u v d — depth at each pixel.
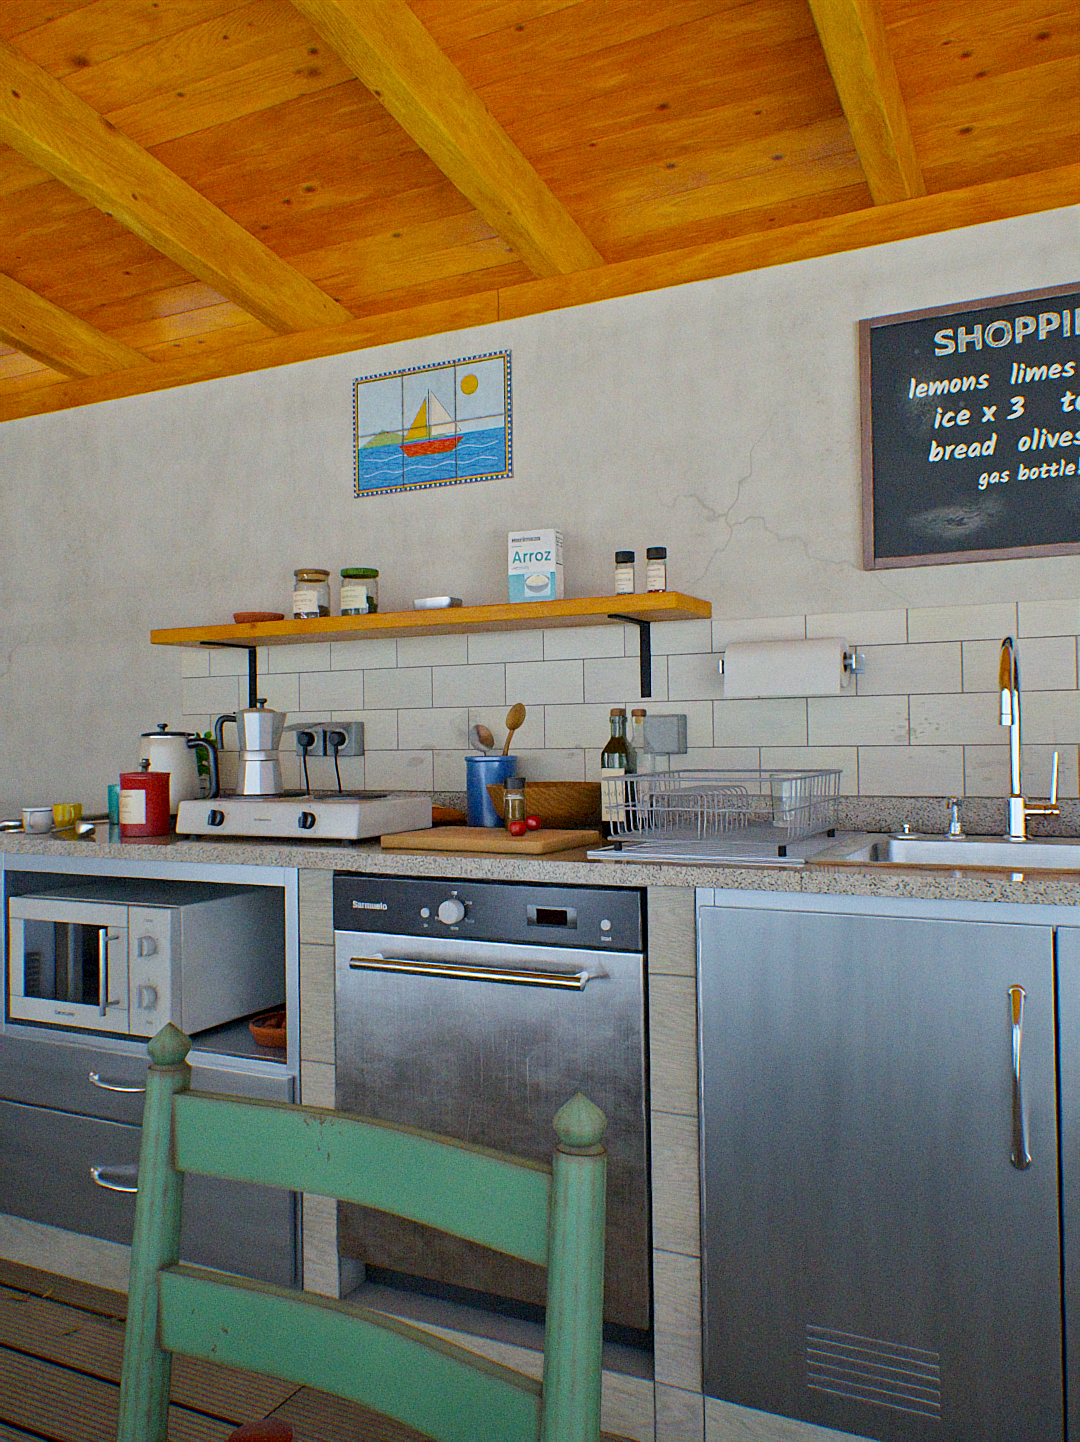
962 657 2.152
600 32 2.170
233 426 2.979
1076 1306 1.448
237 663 2.955
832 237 2.437
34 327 3.268
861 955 1.573
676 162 2.544
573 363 2.535
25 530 3.334
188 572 3.046
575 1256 0.601
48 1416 1.830
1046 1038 1.467
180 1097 0.770
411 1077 1.920
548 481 2.561
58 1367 1.972
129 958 2.222
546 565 2.426
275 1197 2.032
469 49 2.232
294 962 2.042
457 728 2.653
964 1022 1.512
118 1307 2.179
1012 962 1.486
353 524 2.803
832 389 2.276
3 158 2.658
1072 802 2.054
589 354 2.518
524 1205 0.631
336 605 2.824
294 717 2.869
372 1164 0.705
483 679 2.622
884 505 2.211
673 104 2.358
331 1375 0.702
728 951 1.659
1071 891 1.448
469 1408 0.638
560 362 2.550
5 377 3.868
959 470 2.149
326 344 3.044
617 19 2.136
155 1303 0.757
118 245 3.006
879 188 2.340
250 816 2.241
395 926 1.932
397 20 2.089
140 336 3.517
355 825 2.125
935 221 2.342
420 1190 0.682
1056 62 2.186
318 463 2.853
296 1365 0.714
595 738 2.494
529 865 1.798
